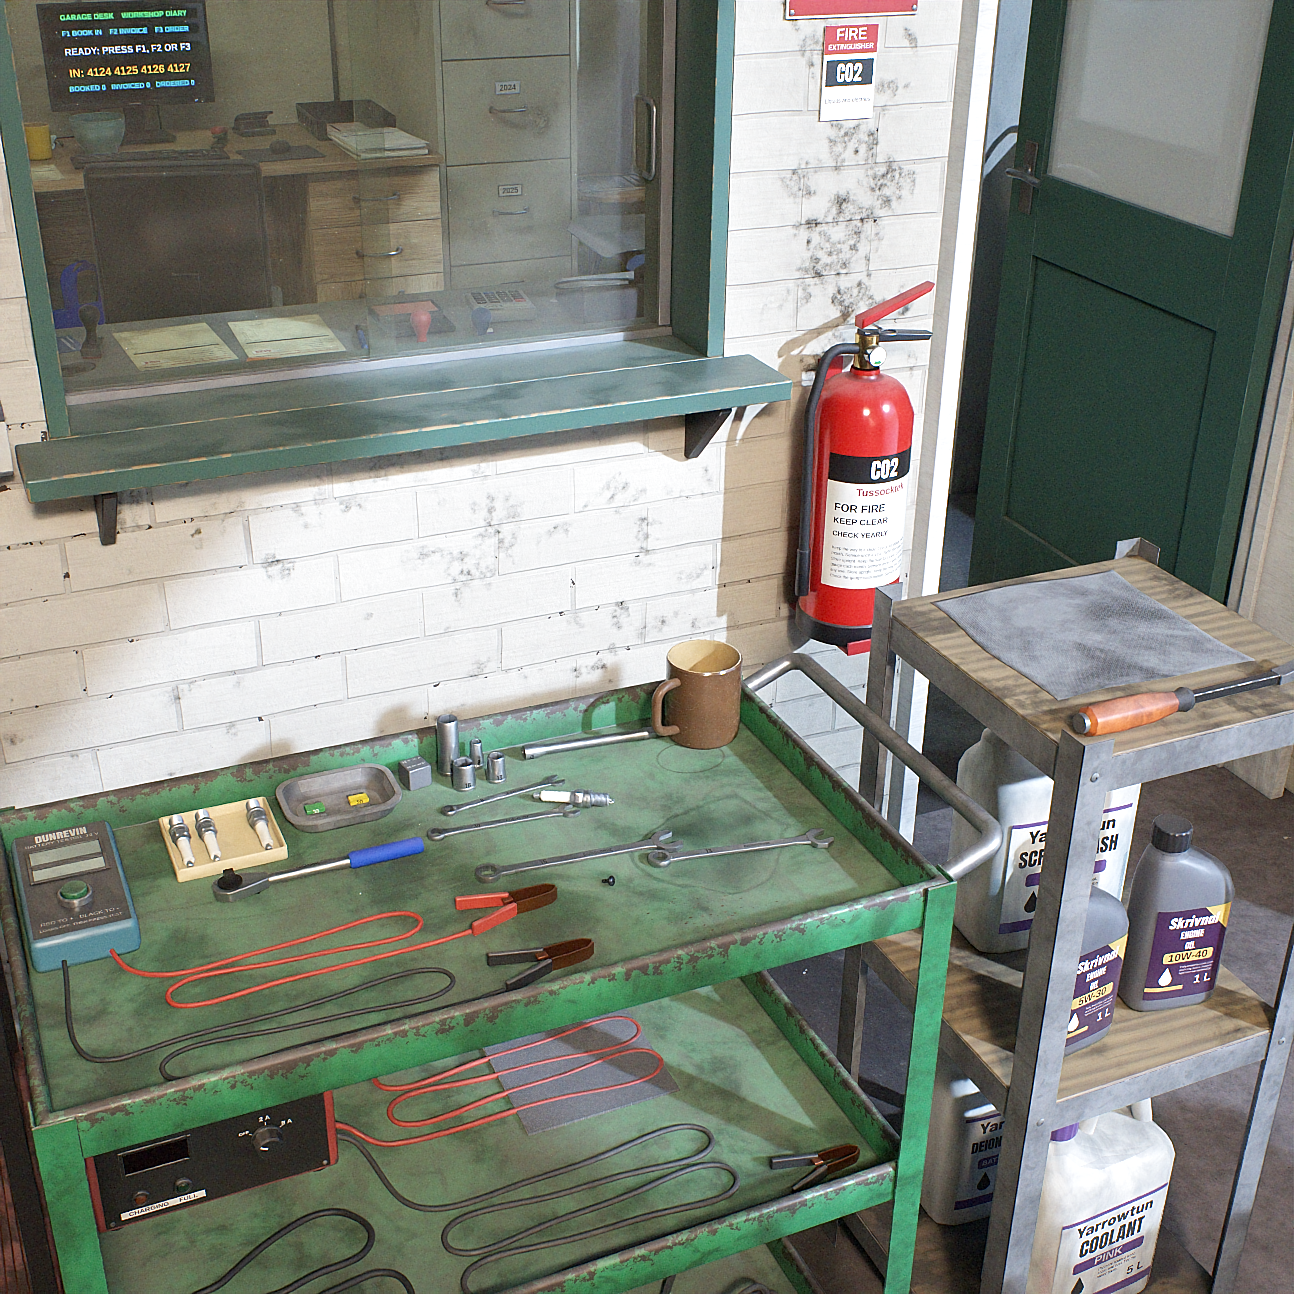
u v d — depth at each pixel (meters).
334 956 1.477
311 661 2.267
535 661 2.415
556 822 1.674
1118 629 1.781
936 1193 2.116
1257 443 3.119
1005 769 1.865
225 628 2.195
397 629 2.300
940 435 2.542
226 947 1.487
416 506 2.233
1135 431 3.391
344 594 2.245
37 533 2.040
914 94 2.277
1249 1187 1.959
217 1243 1.620
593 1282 1.555
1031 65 3.495
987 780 1.877
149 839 1.637
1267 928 2.876
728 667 1.827
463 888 1.571
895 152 2.303
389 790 1.697
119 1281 1.578
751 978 1.961
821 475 2.339
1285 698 1.651
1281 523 3.091
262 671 2.243
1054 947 1.627
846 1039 2.087
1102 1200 1.908
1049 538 3.735
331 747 1.718
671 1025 1.915
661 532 2.410
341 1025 1.395
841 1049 2.105
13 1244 1.958
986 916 1.932
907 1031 2.625
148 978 1.447
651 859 1.605
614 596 2.423
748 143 2.207
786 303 2.333
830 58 2.200
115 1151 1.578
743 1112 1.791
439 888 1.571
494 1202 1.672
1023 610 1.819
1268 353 3.033
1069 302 3.527
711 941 1.437
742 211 2.245
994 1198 1.818
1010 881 1.905
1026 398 3.731
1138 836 3.126
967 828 1.937
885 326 2.417
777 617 2.561
